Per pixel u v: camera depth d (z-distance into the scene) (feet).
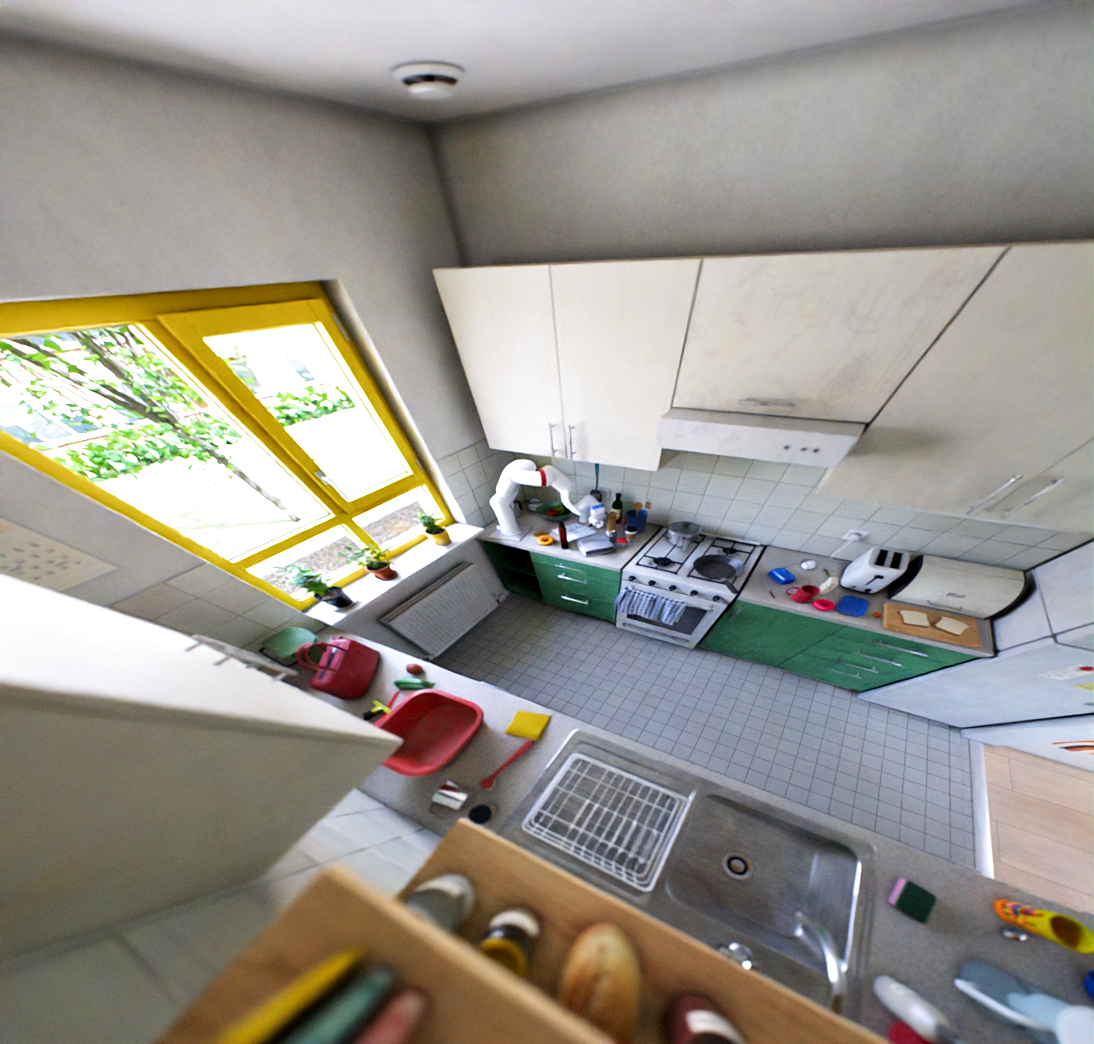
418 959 0.826
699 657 7.710
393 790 3.511
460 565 6.820
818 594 5.258
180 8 1.650
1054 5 1.920
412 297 3.821
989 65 2.113
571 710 6.920
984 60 2.106
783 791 5.764
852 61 2.252
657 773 3.549
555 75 2.432
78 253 2.199
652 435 4.241
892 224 2.742
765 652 6.663
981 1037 2.304
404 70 2.223
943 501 3.664
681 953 1.517
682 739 6.433
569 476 6.474
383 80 2.386
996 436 3.028
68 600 2.124
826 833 3.123
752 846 3.490
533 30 1.937
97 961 1.048
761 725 6.569
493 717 4.032
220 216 2.550
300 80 2.335
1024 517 3.511
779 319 2.881
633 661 7.697
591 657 7.812
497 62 2.235
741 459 4.919
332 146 2.803
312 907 0.899
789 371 3.167
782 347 3.035
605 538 6.147
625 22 1.907
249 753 1.269
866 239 2.852
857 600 5.117
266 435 3.638
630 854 2.969
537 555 6.628
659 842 3.070
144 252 2.381
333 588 4.937
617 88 2.660
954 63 2.144
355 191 3.040
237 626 4.136
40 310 2.329
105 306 2.513
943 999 2.425
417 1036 0.743
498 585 8.637
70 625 1.449
